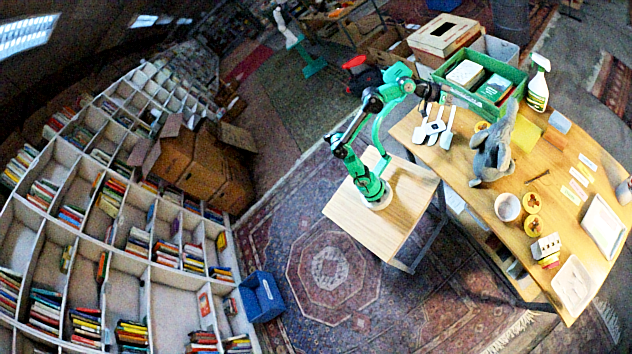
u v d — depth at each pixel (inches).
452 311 42.00
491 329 33.82
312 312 62.91
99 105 73.40
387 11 126.37
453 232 51.25
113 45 89.06
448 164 31.59
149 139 85.00
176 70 186.15
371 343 48.86
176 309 59.19
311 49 157.67
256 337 68.17
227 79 274.02
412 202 35.03
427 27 55.59
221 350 52.38
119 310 40.59
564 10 41.23
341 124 95.36
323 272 67.94
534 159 22.71
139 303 48.07
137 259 50.56
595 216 13.08
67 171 46.63
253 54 262.85
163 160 74.05
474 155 29.42
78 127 51.63
